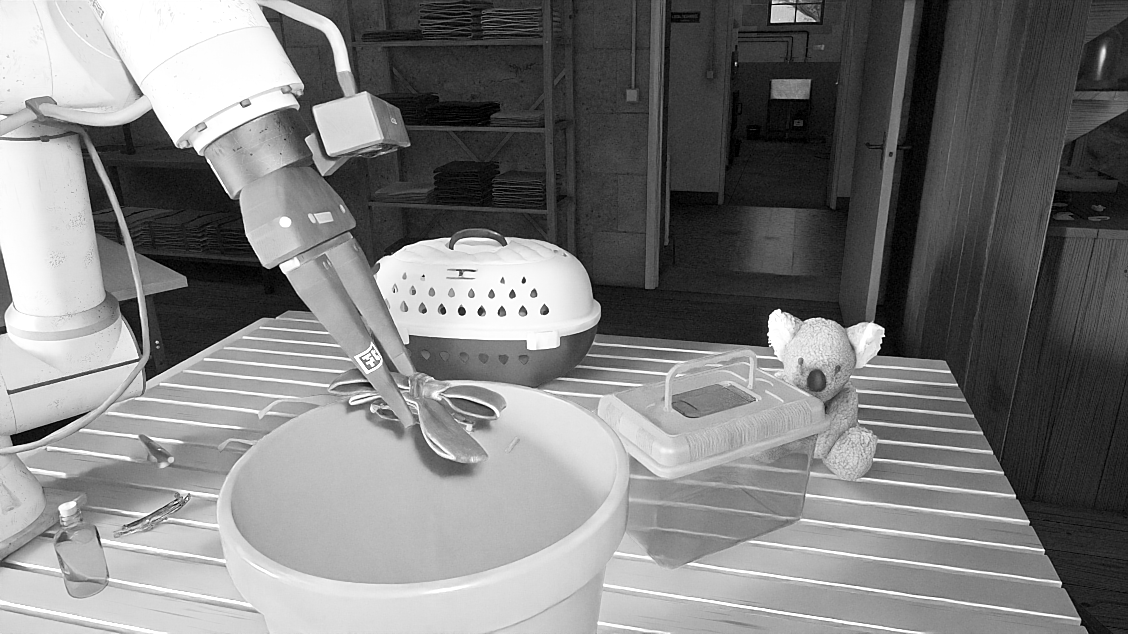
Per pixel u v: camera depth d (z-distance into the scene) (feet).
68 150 2.705
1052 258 7.533
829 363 3.238
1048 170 6.976
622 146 14.871
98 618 2.538
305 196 1.421
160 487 3.288
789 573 2.704
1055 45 6.650
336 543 1.990
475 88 15.303
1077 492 8.211
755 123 38.685
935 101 10.847
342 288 1.414
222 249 16.111
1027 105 6.854
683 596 2.601
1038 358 7.873
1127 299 7.471
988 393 7.772
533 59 14.800
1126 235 7.271
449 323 3.986
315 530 1.928
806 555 2.797
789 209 22.677
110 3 1.307
